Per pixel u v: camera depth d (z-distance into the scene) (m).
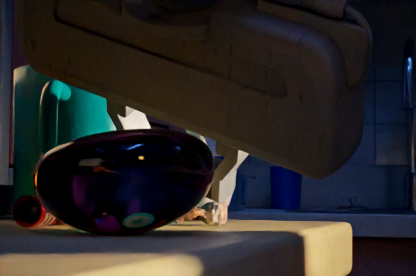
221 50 0.455
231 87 0.462
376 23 2.229
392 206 2.173
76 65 0.515
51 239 0.355
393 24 2.218
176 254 0.278
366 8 2.237
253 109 0.461
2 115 0.803
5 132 0.809
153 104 0.496
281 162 0.467
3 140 0.805
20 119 0.585
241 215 1.651
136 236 0.391
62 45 0.514
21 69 0.585
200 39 0.457
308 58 0.429
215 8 0.469
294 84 0.440
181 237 0.388
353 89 0.446
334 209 2.050
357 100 0.453
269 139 0.464
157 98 0.493
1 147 0.802
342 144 0.451
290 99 0.446
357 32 0.425
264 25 0.438
